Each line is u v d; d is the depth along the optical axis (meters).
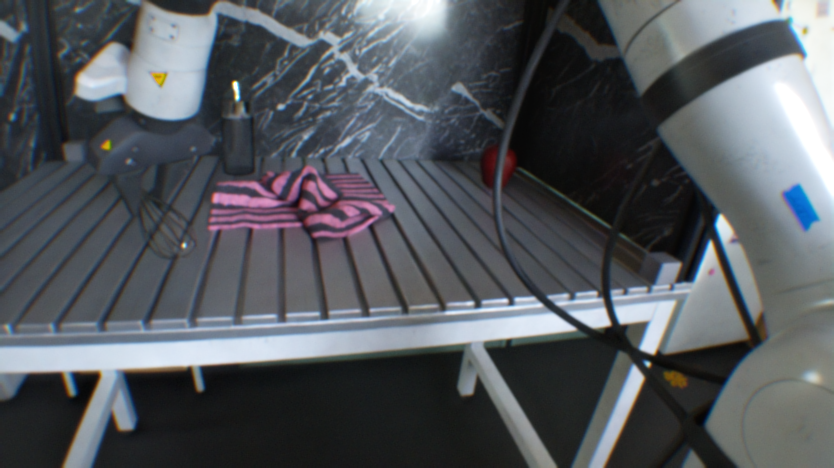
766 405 0.187
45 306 0.413
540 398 1.480
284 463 1.140
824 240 0.210
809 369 0.171
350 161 1.019
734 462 0.203
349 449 1.211
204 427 1.205
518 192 0.945
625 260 0.685
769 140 0.205
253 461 1.131
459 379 1.443
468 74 1.040
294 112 0.965
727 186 0.234
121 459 1.059
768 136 0.205
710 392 1.569
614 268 0.654
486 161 0.910
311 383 1.429
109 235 0.569
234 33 0.862
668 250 0.637
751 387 0.196
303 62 0.926
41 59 0.744
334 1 0.891
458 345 1.662
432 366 1.576
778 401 0.181
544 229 0.767
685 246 0.606
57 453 1.030
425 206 0.803
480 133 1.113
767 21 0.197
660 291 0.620
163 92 0.390
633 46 0.246
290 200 0.717
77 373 1.299
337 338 0.504
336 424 1.287
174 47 0.366
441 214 0.796
